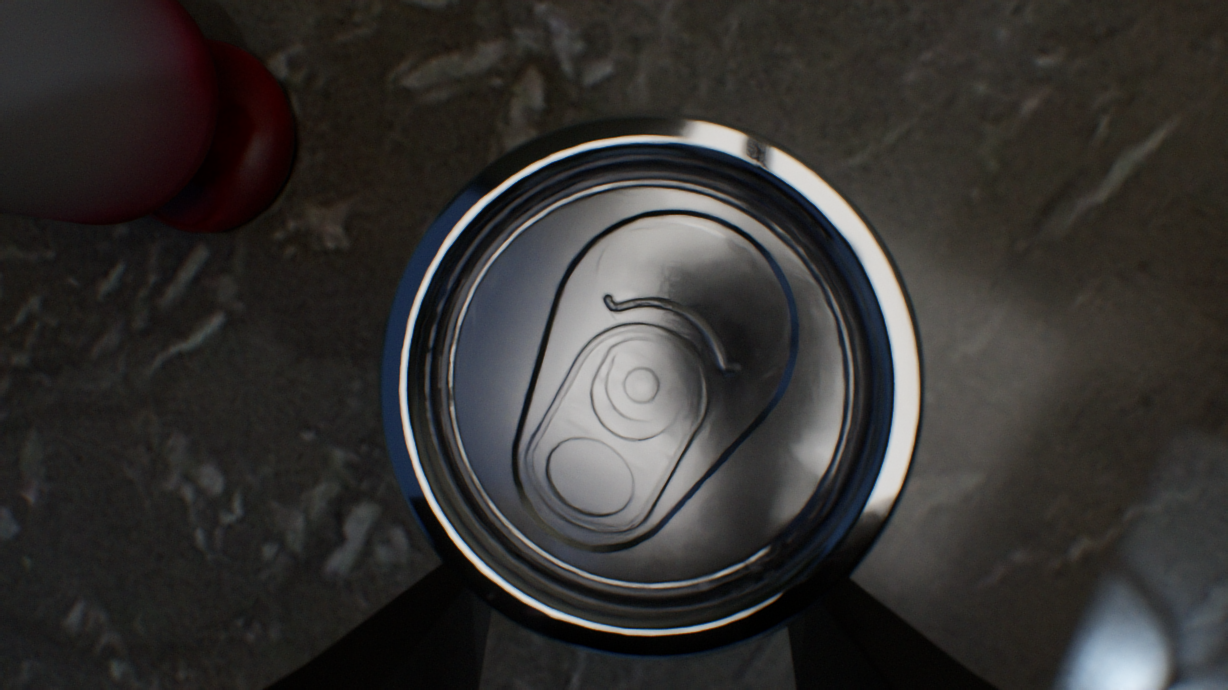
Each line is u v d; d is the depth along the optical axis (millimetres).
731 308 92
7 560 298
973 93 246
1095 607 242
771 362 91
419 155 273
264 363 282
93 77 185
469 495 96
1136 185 239
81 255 292
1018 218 244
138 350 289
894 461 85
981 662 247
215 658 286
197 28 227
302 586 281
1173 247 238
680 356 91
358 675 84
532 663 269
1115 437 241
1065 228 242
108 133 195
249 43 281
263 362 282
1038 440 244
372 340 276
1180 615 239
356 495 277
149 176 216
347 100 276
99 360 292
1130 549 241
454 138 271
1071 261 242
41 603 296
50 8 172
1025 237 244
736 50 256
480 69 269
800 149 254
